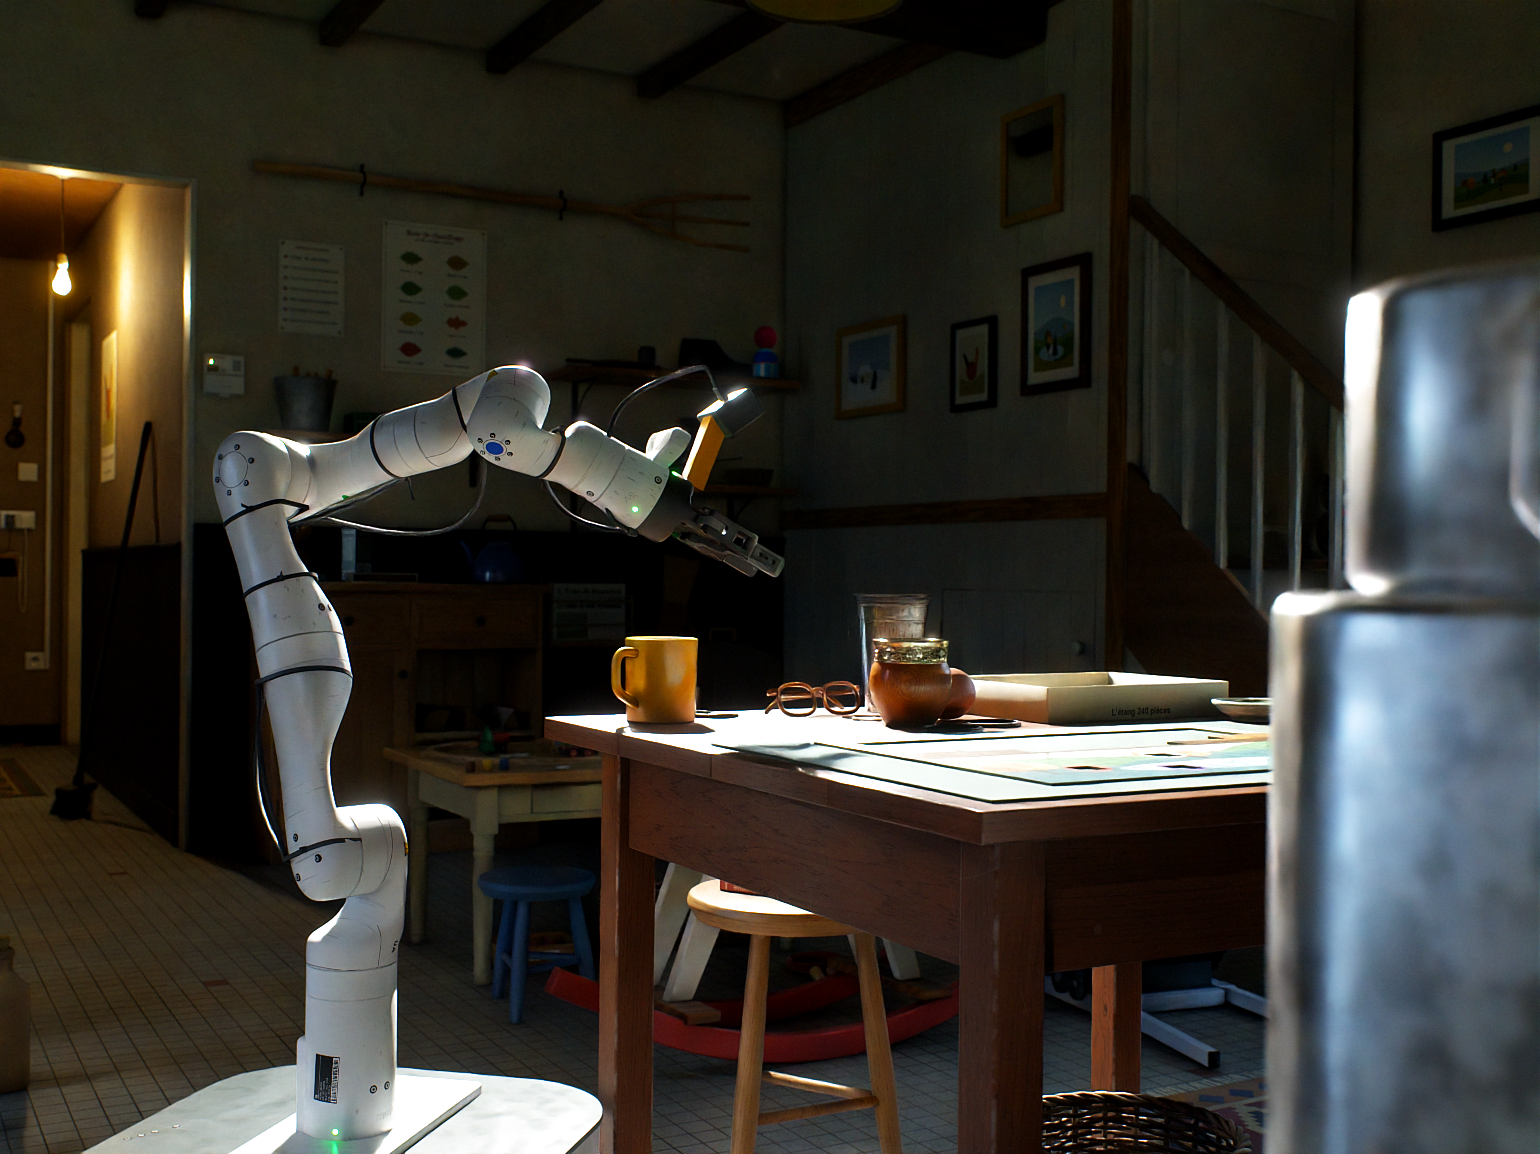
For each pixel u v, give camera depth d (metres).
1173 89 4.627
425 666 5.576
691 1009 2.927
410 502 5.589
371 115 5.515
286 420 5.252
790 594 6.219
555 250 5.832
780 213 6.265
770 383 5.907
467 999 3.466
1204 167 4.687
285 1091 1.878
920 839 1.352
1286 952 0.482
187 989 3.521
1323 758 0.466
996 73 5.133
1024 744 1.625
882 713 1.847
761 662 6.101
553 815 3.667
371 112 5.515
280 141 5.373
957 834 1.199
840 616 5.906
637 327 5.985
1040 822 1.198
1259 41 4.784
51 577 8.381
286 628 1.736
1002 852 1.243
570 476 1.704
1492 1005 0.426
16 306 8.293
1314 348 4.900
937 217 5.404
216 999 3.442
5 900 4.439
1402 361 0.480
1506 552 0.455
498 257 5.731
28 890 4.581
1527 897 0.420
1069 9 4.829
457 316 5.661
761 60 5.762
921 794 1.262
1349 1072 0.457
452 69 5.647
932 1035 3.236
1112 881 1.311
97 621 7.040
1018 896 1.251
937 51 5.391
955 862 1.309
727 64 5.812
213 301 5.277
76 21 5.076
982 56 5.197
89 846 5.318
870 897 1.416
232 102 5.300
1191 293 4.390
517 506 5.772
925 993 3.173
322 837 1.676
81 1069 2.950
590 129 5.891
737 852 1.627
